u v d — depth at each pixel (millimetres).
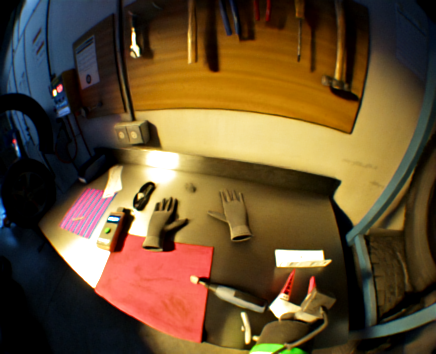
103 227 443
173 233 480
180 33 343
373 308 198
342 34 191
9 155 3658
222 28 315
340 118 399
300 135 506
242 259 414
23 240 1013
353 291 359
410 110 226
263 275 373
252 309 286
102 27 301
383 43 141
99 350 493
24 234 1095
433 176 173
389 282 240
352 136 428
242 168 635
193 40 325
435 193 193
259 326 266
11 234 969
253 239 463
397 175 245
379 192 516
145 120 613
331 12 166
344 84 292
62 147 970
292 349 114
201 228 497
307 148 529
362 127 389
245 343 235
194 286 353
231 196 606
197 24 315
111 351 528
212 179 685
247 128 549
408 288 182
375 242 411
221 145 626
